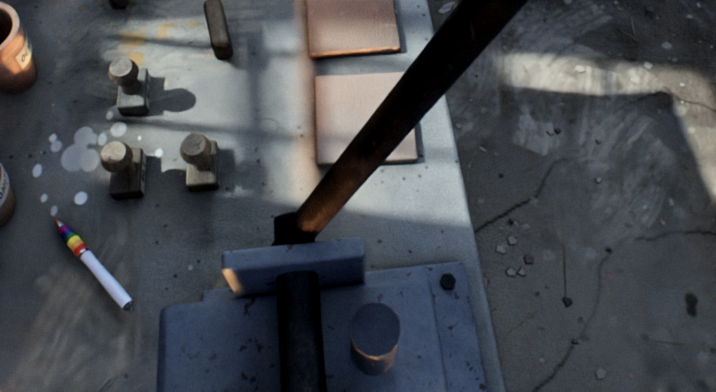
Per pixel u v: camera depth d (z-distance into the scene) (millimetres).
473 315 704
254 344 427
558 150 1714
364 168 339
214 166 783
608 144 1722
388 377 417
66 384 683
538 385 1433
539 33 1899
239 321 434
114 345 702
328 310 438
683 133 1739
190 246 756
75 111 844
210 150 756
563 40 1887
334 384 415
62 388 681
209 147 754
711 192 1656
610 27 1911
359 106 835
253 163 808
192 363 421
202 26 911
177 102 851
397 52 890
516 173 1682
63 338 705
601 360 1458
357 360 397
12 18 793
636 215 1625
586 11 1939
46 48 893
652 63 1849
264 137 826
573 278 1548
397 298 442
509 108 1777
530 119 1759
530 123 1753
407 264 746
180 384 415
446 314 703
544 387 1431
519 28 1909
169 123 836
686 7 1947
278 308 412
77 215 775
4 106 848
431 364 421
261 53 889
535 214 1627
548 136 1734
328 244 410
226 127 833
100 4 930
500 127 1748
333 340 428
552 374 1444
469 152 1711
